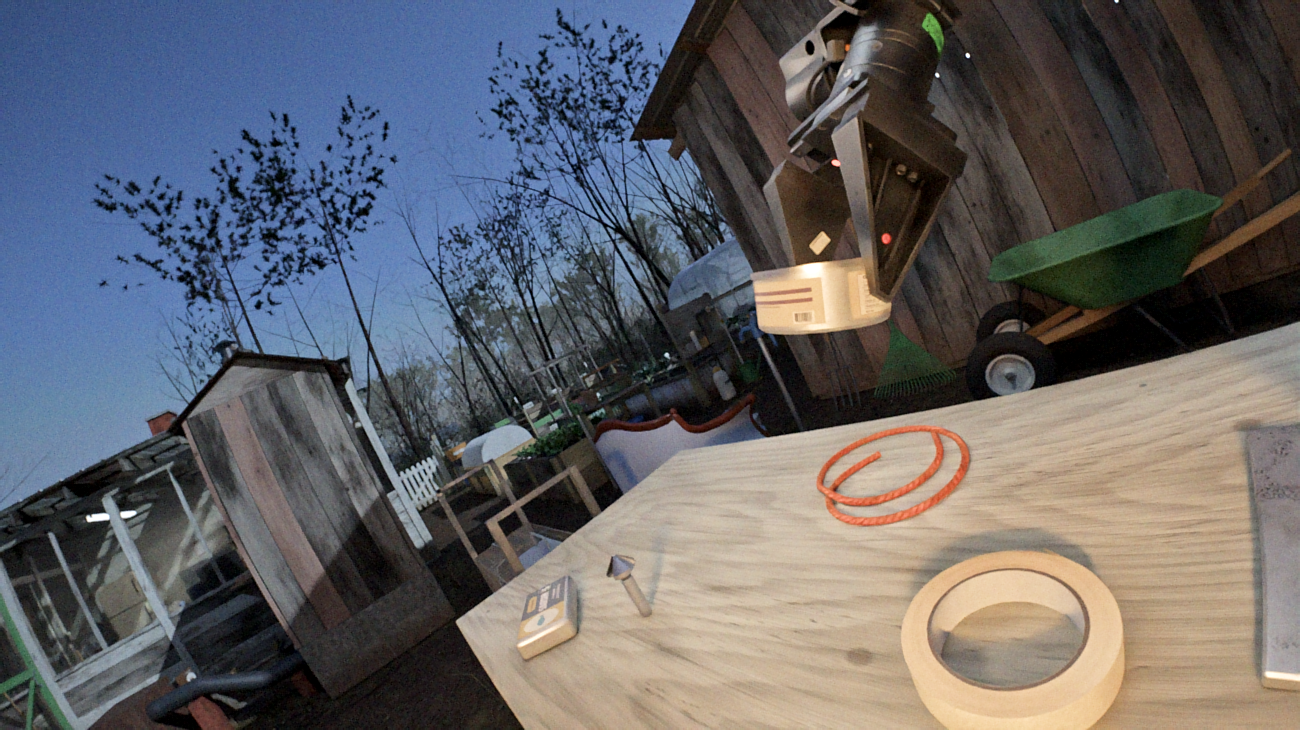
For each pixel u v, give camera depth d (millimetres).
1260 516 117
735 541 430
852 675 213
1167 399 237
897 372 2711
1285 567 91
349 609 2208
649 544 521
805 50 290
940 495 313
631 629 364
